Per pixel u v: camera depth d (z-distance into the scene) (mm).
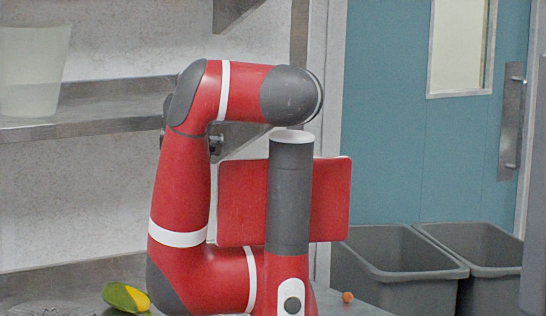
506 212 4598
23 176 2923
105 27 2976
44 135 2620
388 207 4232
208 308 2321
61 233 3013
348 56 3999
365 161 4130
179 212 2213
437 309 3406
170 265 2265
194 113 2123
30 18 2854
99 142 3028
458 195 4426
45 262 3002
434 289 3386
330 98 3882
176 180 2184
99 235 3078
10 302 2896
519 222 4610
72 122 2654
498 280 3435
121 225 3111
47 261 3005
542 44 4453
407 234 3793
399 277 3330
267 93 2115
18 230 2942
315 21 3798
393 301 3368
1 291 2922
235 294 2318
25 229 2952
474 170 4450
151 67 3074
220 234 2287
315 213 2333
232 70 2122
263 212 2300
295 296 2290
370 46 4046
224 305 2325
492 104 4441
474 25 5096
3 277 2919
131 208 3119
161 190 2211
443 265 3543
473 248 3917
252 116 2137
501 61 4427
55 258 3016
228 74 2117
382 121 4140
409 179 4266
